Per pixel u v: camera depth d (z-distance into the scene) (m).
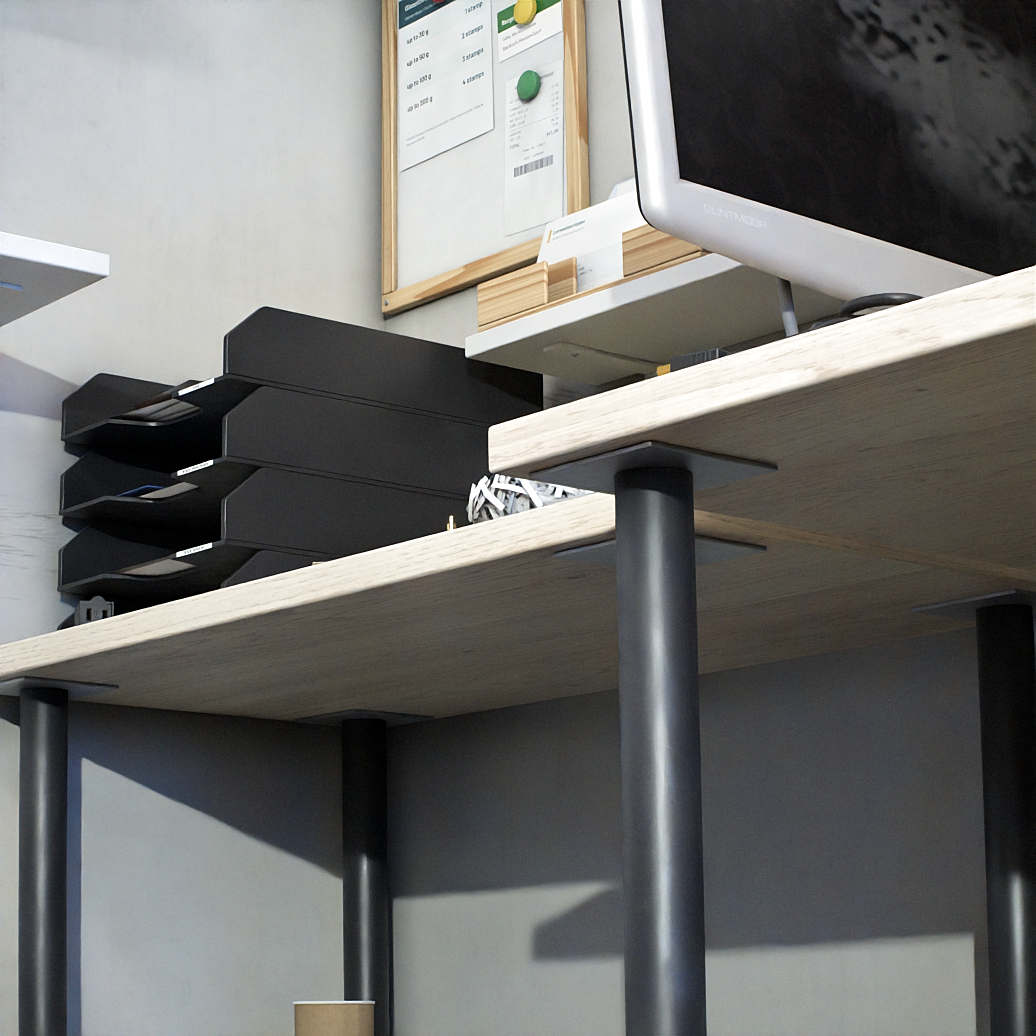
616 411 1.183
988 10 1.451
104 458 2.114
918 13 1.399
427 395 2.038
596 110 2.178
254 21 2.332
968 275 1.359
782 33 1.306
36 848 1.941
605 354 2.021
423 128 2.356
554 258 2.063
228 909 2.153
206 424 2.048
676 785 1.196
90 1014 2.042
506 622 1.702
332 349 1.979
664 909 1.183
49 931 1.930
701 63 1.254
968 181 1.388
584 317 1.929
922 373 1.070
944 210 1.365
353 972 2.137
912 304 1.047
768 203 1.261
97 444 2.109
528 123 2.236
